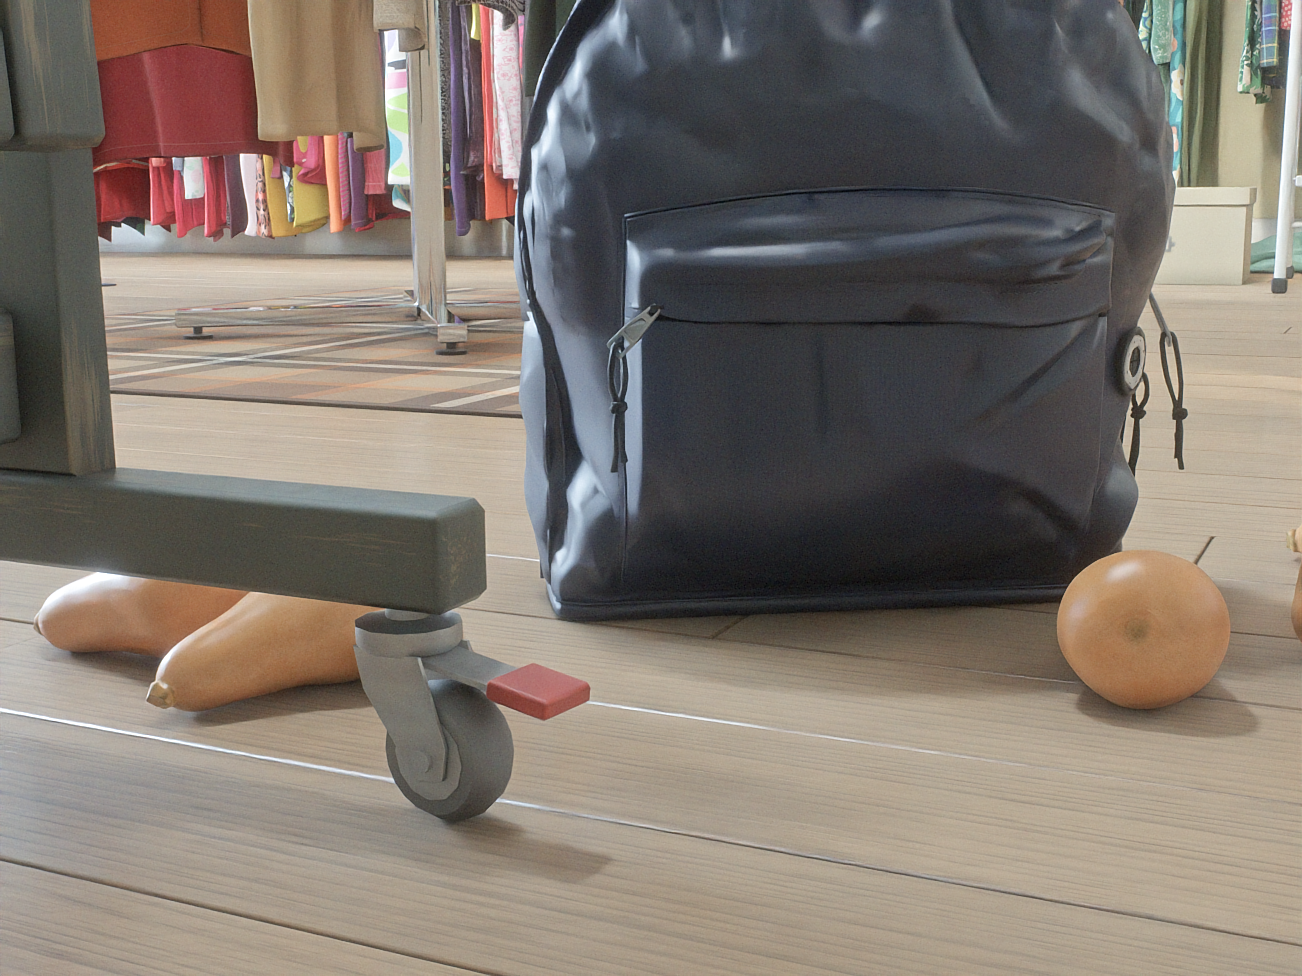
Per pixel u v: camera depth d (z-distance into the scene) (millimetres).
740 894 506
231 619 687
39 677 739
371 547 549
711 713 680
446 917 492
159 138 2488
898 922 486
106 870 528
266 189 5035
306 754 635
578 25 777
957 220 734
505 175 4654
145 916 495
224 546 577
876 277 722
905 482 747
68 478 610
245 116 2424
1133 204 785
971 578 836
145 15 2132
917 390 738
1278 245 3192
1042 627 806
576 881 517
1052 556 825
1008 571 834
